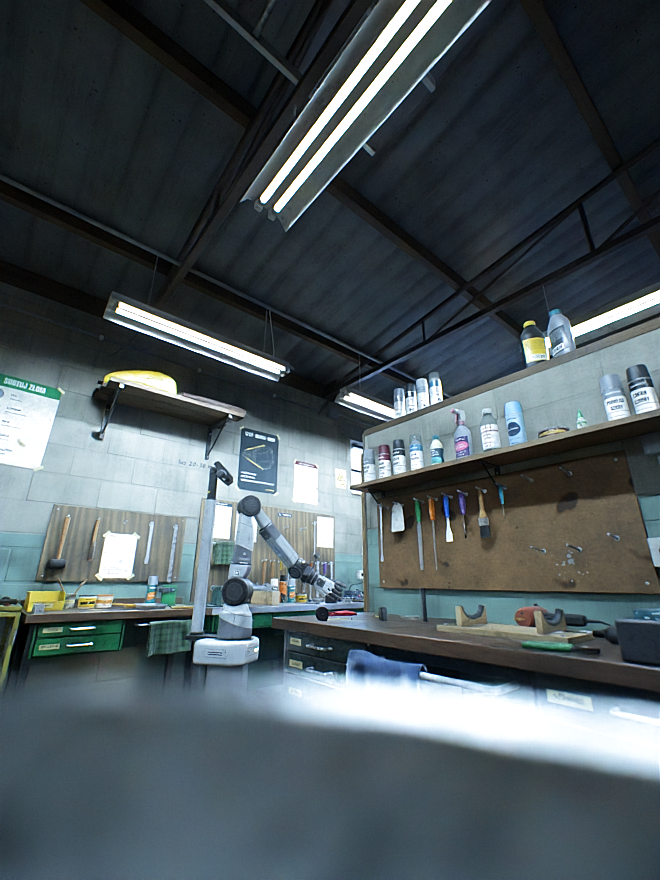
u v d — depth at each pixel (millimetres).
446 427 1960
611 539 1323
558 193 2851
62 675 2449
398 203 2784
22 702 74
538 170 2669
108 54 1962
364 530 2294
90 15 1838
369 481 2047
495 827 56
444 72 2173
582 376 1526
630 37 2090
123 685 79
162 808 66
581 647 900
